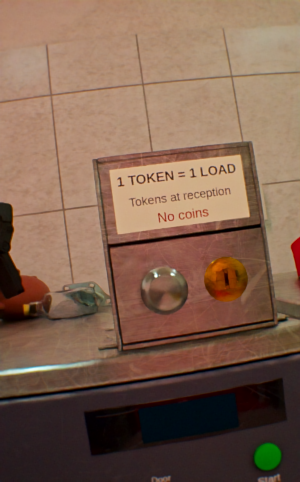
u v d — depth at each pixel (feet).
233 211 1.263
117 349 1.249
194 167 1.259
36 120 3.306
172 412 1.167
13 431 1.126
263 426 1.193
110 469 1.145
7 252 1.472
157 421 1.161
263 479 1.184
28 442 1.128
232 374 1.192
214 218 1.256
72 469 1.135
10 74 3.305
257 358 1.205
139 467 1.153
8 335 1.817
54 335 1.669
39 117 3.310
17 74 3.310
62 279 3.262
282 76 3.519
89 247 3.295
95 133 3.345
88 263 3.287
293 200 3.468
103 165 1.235
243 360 1.200
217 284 1.235
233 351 1.196
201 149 1.265
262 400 1.194
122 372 1.164
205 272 1.239
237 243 1.253
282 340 1.211
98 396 1.154
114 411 1.153
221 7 3.531
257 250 1.258
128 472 1.149
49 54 3.343
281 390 1.200
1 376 1.132
